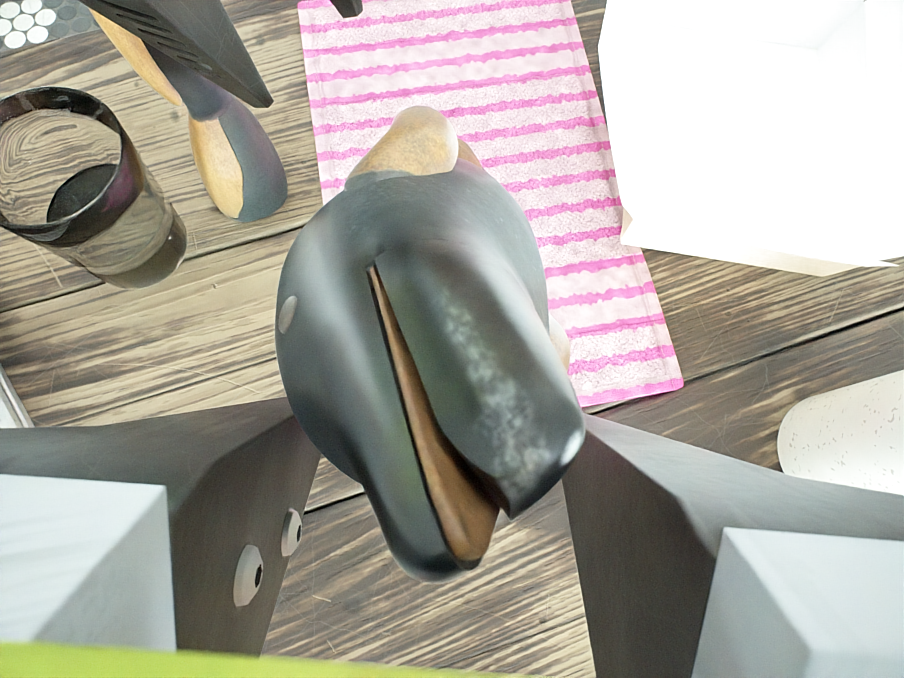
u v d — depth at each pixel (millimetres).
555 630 320
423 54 415
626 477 66
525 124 401
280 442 74
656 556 56
